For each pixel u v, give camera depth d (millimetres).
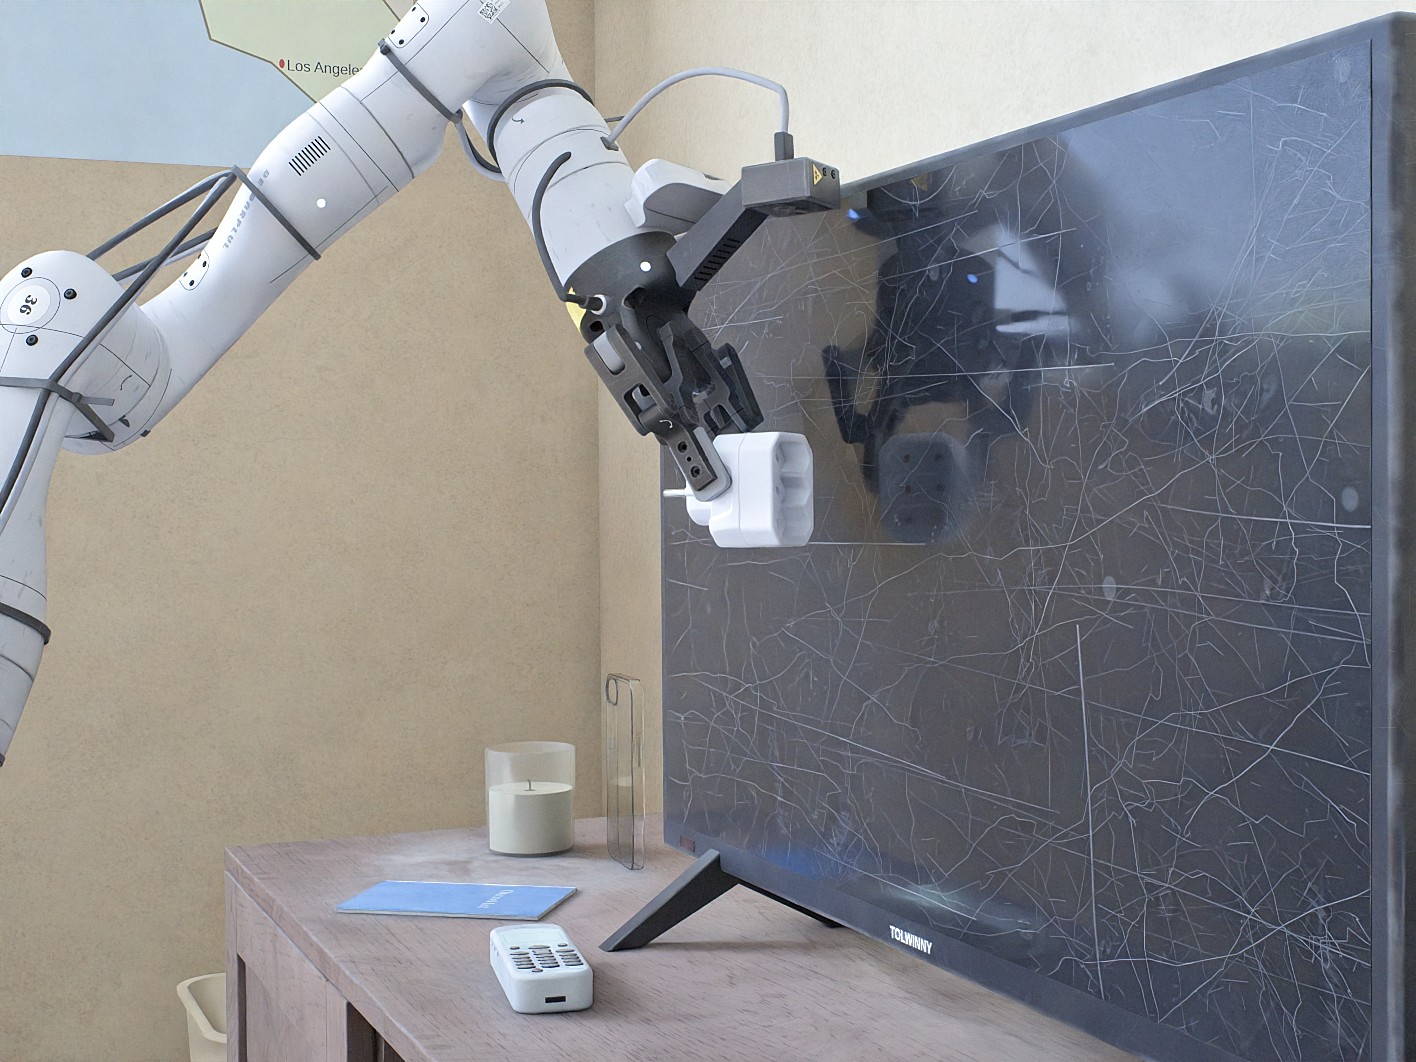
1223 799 816
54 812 2021
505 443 2200
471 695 2190
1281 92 775
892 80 1587
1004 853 975
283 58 2095
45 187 2006
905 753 1068
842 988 1181
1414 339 723
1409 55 720
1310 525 764
